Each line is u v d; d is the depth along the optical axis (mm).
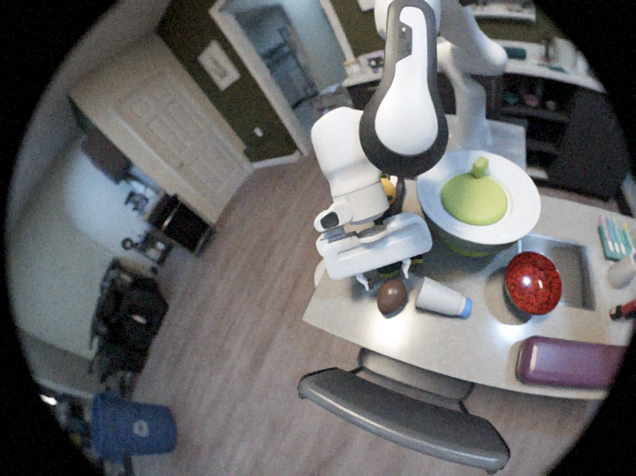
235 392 1171
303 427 888
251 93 1891
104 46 603
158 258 2821
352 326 413
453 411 275
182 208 2007
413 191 537
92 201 1856
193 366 1454
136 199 2337
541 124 704
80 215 1707
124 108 1272
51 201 1216
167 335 1861
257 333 1387
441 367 292
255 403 1074
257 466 788
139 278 2300
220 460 859
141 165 1671
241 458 845
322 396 271
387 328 380
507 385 213
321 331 1203
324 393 276
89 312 1884
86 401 1424
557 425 301
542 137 741
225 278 1894
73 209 1584
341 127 255
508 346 249
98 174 1854
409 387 506
